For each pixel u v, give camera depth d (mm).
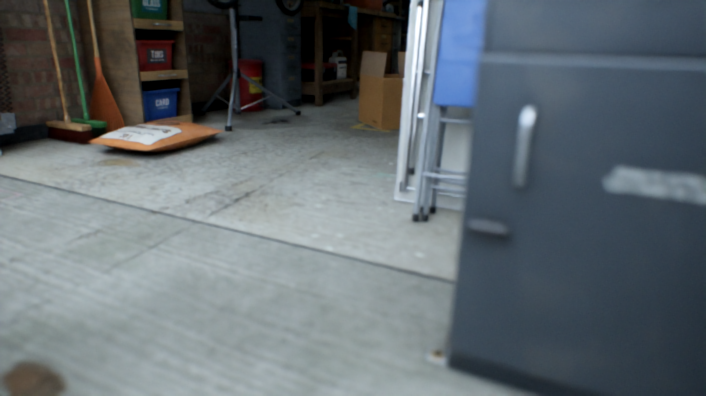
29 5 2513
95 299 1057
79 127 2522
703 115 567
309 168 2189
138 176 2002
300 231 1461
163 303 1047
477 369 832
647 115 592
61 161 2214
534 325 738
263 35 3911
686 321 639
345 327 974
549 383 778
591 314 694
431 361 875
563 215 672
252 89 3846
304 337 938
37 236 1381
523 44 652
